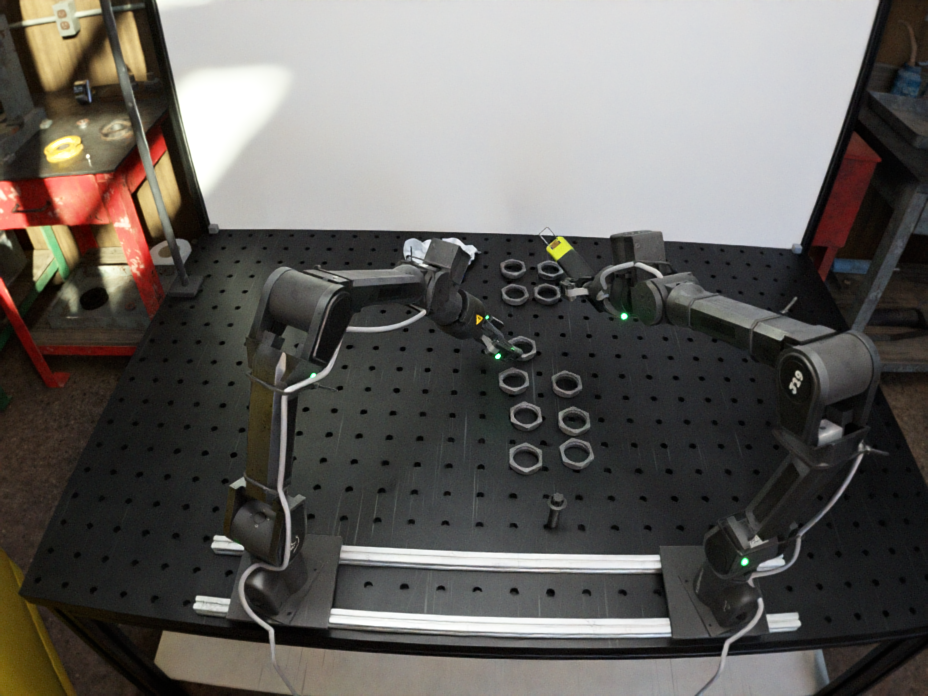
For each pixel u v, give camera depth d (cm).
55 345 196.7
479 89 124.3
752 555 71.2
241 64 121.6
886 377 215.3
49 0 169.8
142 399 110.8
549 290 132.8
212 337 122.6
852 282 220.2
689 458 102.3
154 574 86.5
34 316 238.0
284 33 117.2
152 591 84.6
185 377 114.8
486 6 112.6
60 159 151.3
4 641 112.1
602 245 145.2
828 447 55.1
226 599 82.3
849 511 93.8
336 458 102.3
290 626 79.8
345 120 130.0
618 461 102.0
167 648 124.8
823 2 105.8
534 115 127.6
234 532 74.0
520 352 113.2
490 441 105.0
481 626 80.5
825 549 89.2
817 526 92.2
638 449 103.7
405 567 88.5
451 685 121.6
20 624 128.7
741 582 74.8
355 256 141.5
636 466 101.3
